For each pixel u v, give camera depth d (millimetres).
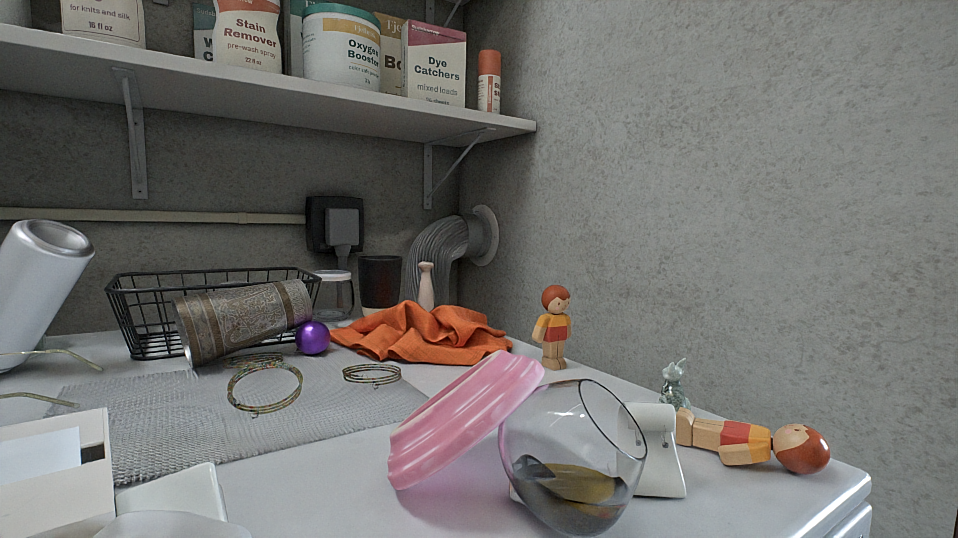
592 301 828
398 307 609
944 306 451
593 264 823
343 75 741
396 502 289
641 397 473
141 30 611
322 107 770
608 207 789
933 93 451
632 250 752
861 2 494
